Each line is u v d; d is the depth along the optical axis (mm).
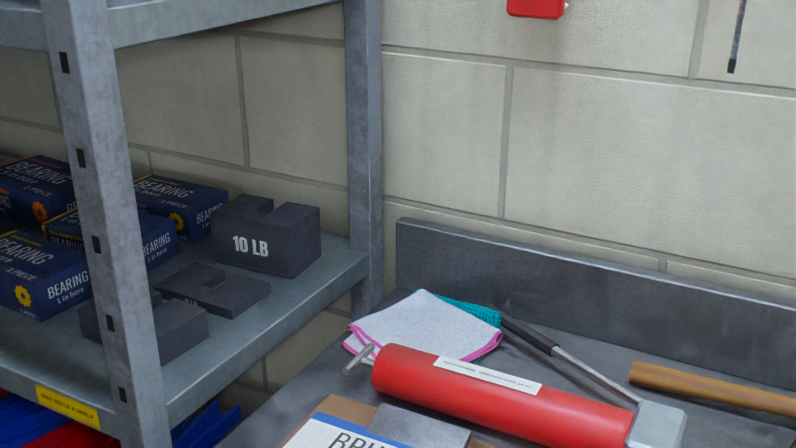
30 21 585
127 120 1244
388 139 1015
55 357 813
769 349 840
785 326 822
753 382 861
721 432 782
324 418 793
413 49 950
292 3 788
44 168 1173
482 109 934
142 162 1263
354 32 931
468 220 1001
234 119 1133
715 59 788
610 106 858
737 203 829
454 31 915
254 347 851
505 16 879
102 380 776
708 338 869
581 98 870
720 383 811
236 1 713
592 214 915
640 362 854
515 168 942
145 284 678
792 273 828
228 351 824
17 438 1138
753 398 790
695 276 881
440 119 967
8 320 881
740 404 796
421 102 971
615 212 900
